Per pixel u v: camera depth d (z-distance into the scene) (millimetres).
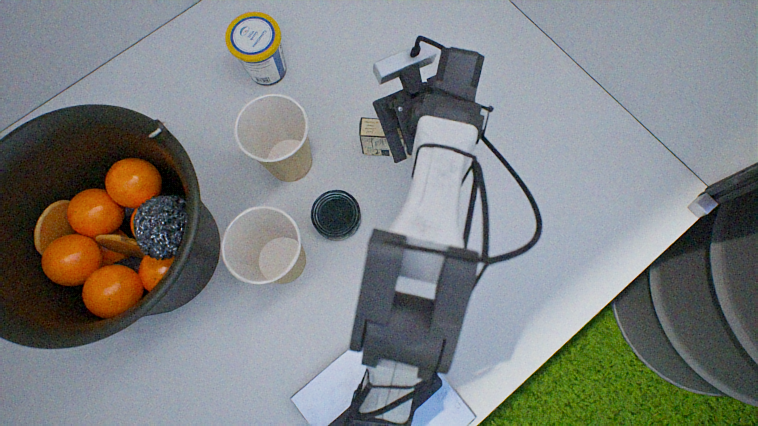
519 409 1536
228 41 819
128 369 786
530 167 871
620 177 865
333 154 882
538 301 808
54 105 915
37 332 580
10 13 750
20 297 637
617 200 853
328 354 789
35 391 778
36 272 697
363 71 927
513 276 819
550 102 906
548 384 1556
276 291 817
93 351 794
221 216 853
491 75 922
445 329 395
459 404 754
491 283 817
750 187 746
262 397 772
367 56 936
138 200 717
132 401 773
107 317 682
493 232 840
